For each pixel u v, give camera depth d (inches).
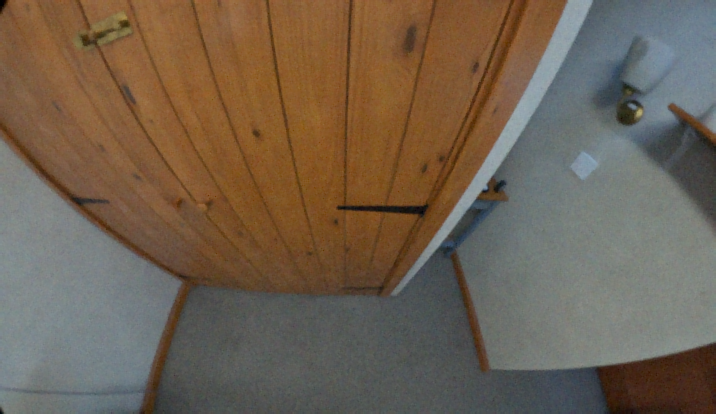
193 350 35.43
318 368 38.26
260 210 20.30
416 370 39.49
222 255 29.78
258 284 42.39
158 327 32.76
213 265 33.37
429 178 17.57
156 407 24.65
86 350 15.40
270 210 20.37
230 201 18.86
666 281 9.95
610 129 16.76
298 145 14.25
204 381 31.67
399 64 10.06
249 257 30.08
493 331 38.68
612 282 16.41
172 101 10.11
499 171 40.90
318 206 20.18
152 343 30.04
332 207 20.40
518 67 9.11
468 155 14.66
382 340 43.82
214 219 21.30
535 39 7.69
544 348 24.92
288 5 7.31
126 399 19.45
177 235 24.23
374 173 16.89
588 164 20.42
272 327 42.90
